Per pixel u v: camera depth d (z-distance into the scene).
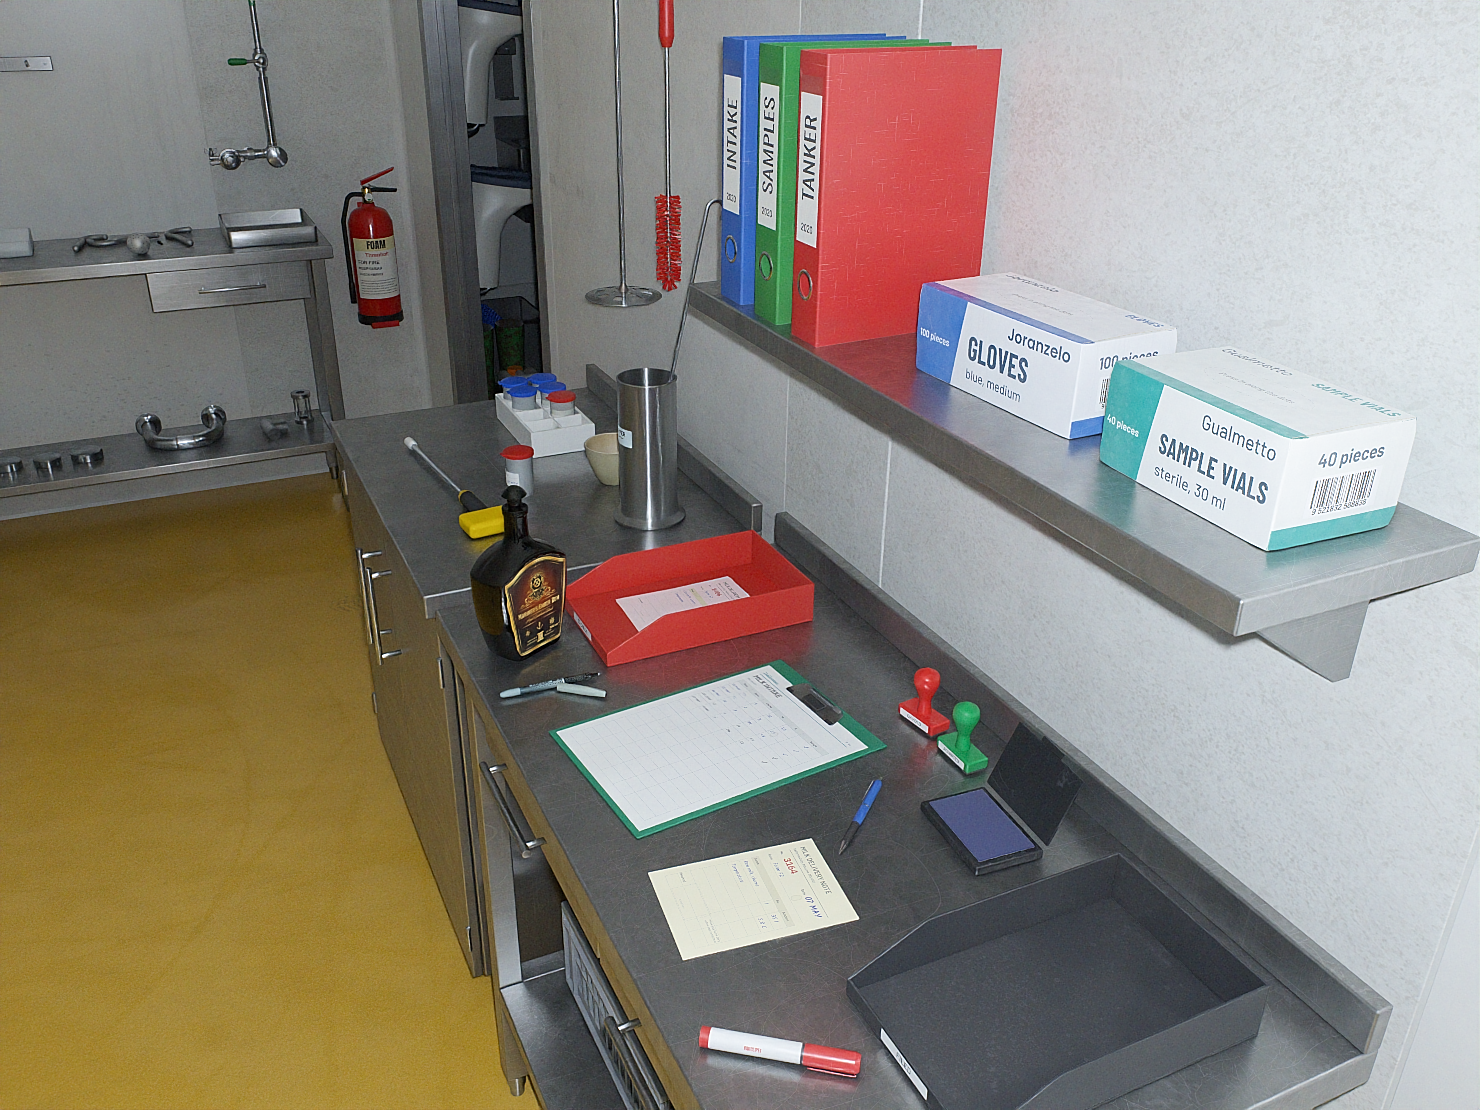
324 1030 2.239
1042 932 1.183
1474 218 0.921
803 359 1.375
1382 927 1.113
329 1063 2.174
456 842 2.047
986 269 1.460
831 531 1.931
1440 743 1.026
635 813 1.335
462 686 1.904
